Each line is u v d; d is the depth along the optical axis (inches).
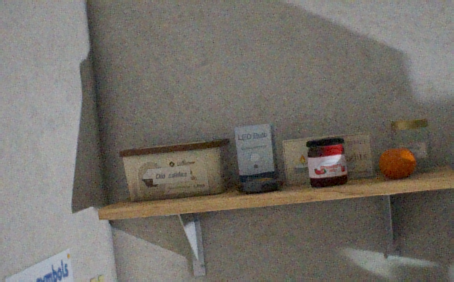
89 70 73.46
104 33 74.32
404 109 71.09
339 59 71.67
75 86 69.59
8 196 54.83
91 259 69.07
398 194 71.41
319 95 72.01
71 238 65.19
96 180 72.41
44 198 60.79
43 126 62.00
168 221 74.16
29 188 58.34
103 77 74.47
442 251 71.07
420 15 70.61
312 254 72.57
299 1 71.94
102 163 74.45
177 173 67.52
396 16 70.89
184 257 74.08
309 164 64.60
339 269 72.31
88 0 74.41
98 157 73.55
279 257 72.97
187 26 73.31
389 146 71.37
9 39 57.38
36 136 60.51
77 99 69.77
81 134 69.90
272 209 72.90
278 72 72.40
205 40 73.14
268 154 67.54
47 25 64.63
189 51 73.36
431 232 71.14
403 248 71.51
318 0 71.72
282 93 72.42
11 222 54.85
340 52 71.63
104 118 74.59
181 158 67.38
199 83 73.35
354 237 72.04
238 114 72.99
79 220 67.34
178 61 73.52
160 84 73.81
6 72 56.43
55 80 65.27
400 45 70.93
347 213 72.05
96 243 70.69
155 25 73.68
